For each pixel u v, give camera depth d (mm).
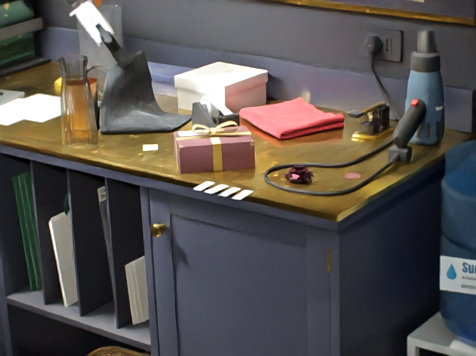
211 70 3142
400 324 2741
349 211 2450
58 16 3573
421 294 2798
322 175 2631
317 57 3077
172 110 3113
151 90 3070
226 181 2618
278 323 2631
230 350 2739
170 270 2771
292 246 2545
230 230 2634
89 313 3047
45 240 3055
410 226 2696
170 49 3329
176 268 2763
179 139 2696
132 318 2976
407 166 2665
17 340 3214
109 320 3007
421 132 2773
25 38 3556
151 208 2749
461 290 2604
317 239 2496
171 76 3210
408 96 2775
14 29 3490
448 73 2871
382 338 2684
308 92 3100
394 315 2710
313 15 3047
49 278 3090
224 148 2666
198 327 2777
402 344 2766
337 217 2419
